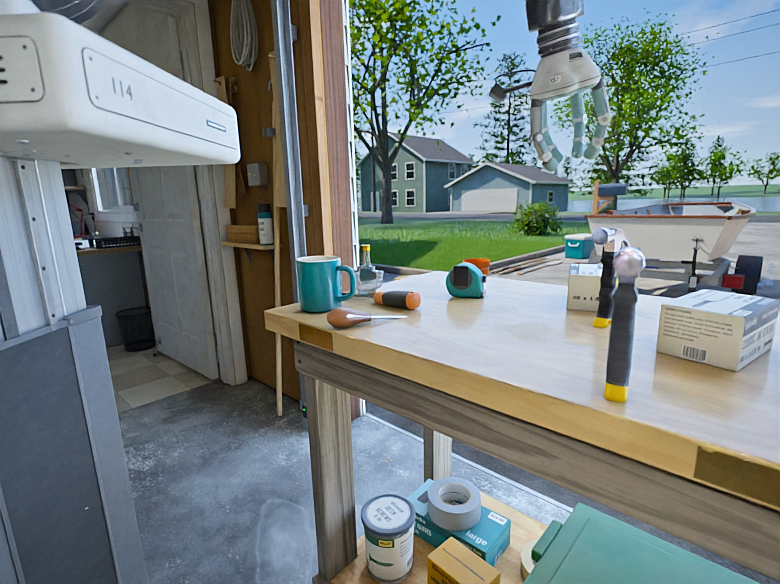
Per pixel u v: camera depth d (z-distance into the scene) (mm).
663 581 666
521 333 620
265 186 2096
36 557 497
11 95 303
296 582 1191
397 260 7290
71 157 487
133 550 671
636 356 521
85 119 318
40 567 502
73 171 4697
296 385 2222
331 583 918
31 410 493
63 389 540
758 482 318
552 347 560
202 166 2265
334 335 655
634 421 374
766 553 356
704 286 4783
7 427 463
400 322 693
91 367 589
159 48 2252
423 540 1025
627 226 3563
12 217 480
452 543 863
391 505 950
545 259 7149
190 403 2286
